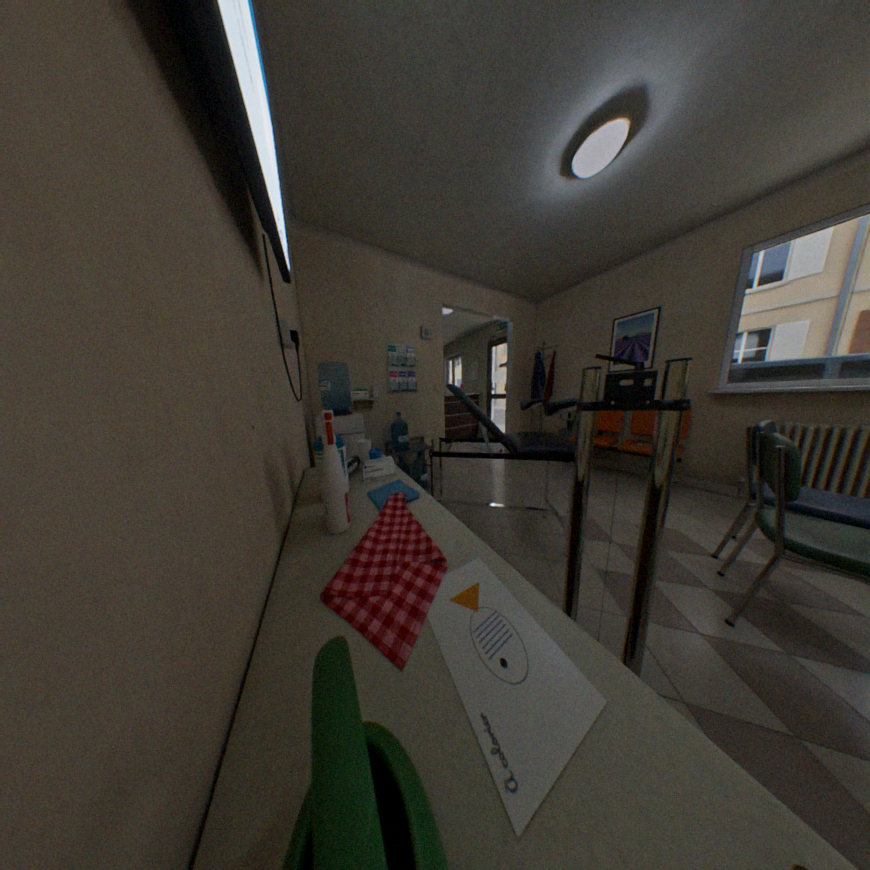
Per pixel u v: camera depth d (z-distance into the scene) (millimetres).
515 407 3621
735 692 762
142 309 158
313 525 525
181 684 155
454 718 200
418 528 476
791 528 906
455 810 156
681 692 768
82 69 132
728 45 931
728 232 1900
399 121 1121
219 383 264
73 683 95
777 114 1187
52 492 96
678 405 396
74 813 91
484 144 1248
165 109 215
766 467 1001
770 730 676
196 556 186
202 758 166
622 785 162
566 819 150
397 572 368
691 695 760
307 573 378
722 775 164
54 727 88
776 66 1003
